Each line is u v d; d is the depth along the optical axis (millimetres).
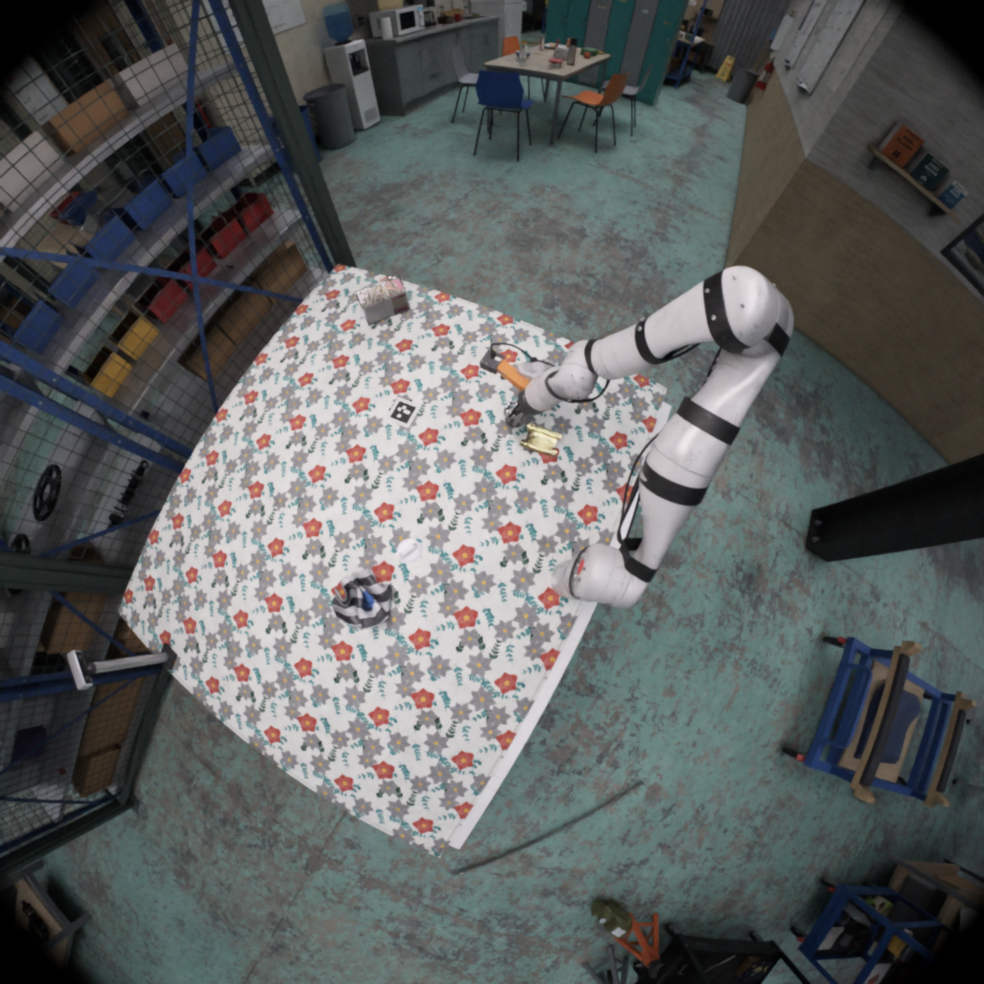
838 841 1072
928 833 968
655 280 2011
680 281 2024
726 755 1293
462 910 1078
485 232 2094
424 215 2154
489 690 750
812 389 1841
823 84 873
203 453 888
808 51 1140
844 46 638
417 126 2673
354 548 829
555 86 3193
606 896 1097
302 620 780
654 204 2289
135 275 613
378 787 677
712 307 304
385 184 2300
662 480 406
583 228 2136
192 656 737
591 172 2395
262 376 955
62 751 753
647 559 477
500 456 893
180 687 1324
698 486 391
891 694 948
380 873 1128
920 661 1351
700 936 972
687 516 425
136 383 831
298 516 846
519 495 868
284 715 714
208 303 910
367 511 852
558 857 1173
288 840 1147
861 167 874
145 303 910
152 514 1026
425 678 755
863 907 680
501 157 2433
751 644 1439
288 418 917
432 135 2589
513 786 1280
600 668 1425
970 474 724
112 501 1069
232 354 1244
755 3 2608
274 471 876
